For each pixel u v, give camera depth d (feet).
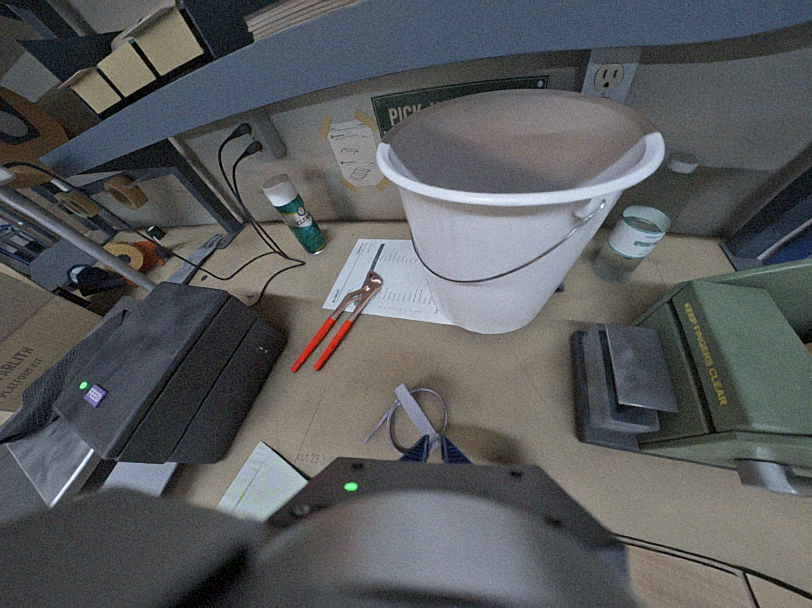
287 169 1.873
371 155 1.599
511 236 0.627
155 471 0.963
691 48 0.764
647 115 0.993
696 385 0.583
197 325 0.947
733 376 0.475
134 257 2.204
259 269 1.982
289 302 1.672
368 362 1.283
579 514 0.246
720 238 1.278
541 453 0.898
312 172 1.840
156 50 0.617
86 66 0.813
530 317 1.136
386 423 1.084
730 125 0.898
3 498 4.181
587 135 0.841
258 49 0.523
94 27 1.216
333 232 2.074
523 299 0.920
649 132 0.582
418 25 0.430
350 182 1.830
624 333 0.786
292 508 0.259
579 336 1.040
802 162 0.903
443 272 0.926
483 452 0.943
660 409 0.635
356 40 0.474
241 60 0.551
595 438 0.810
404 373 1.208
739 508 0.654
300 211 1.642
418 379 1.176
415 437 1.027
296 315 1.586
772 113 0.820
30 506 3.968
